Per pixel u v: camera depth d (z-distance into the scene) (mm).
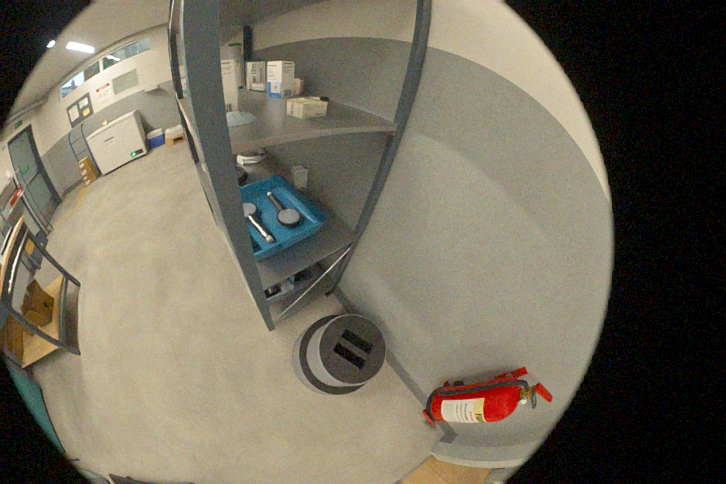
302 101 285
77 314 766
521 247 210
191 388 705
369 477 400
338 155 614
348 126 284
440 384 523
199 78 124
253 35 609
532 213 169
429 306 508
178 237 1340
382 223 575
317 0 256
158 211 1532
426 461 387
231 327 952
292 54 516
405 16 163
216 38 99
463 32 96
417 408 651
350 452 531
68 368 449
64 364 445
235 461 473
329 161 669
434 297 481
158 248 1258
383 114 394
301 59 500
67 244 1168
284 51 535
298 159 846
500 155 198
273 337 936
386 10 180
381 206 550
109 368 628
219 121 170
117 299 942
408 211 469
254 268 420
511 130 151
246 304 1047
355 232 694
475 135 229
